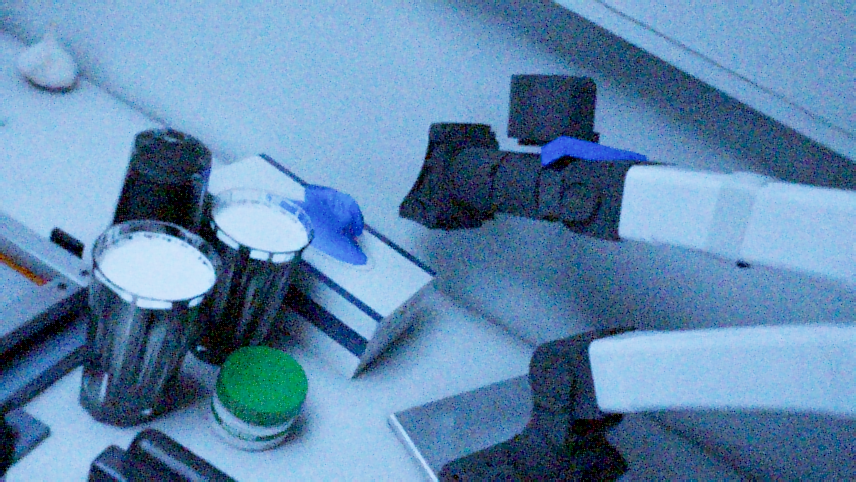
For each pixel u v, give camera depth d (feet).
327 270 2.265
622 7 2.001
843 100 1.910
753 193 1.618
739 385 1.681
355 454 2.088
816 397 1.552
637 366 1.860
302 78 2.705
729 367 1.695
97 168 2.624
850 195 1.507
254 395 1.901
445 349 2.592
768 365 1.629
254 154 2.914
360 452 2.100
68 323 1.975
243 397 1.883
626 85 2.318
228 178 2.438
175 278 1.750
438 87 2.535
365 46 2.569
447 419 2.285
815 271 1.536
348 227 2.324
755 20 1.905
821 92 1.920
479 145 2.350
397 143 2.676
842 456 2.569
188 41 2.810
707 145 2.308
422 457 2.130
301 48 2.657
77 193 2.483
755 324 2.486
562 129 2.000
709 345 1.727
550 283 2.689
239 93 2.824
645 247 2.510
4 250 1.992
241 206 2.062
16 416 1.763
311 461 2.014
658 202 1.770
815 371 1.547
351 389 2.272
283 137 2.836
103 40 2.944
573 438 2.020
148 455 1.512
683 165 2.357
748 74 1.961
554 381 2.005
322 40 2.616
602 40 2.290
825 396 1.535
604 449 2.412
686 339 1.781
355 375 2.312
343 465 2.044
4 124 2.604
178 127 2.989
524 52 2.386
